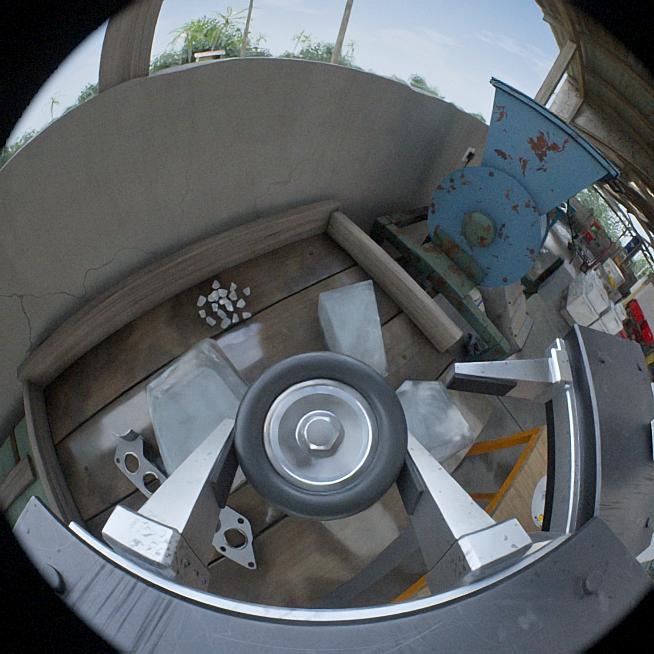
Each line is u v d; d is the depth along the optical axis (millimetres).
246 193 463
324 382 88
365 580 602
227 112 276
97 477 214
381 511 352
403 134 595
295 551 283
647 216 2661
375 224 738
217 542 251
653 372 3233
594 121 1155
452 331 501
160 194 313
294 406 86
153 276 358
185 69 155
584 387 80
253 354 434
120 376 324
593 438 65
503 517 366
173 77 153
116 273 343
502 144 420
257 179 451
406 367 509
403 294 554
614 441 58
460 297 640
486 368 99
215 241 425
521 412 1485
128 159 210
